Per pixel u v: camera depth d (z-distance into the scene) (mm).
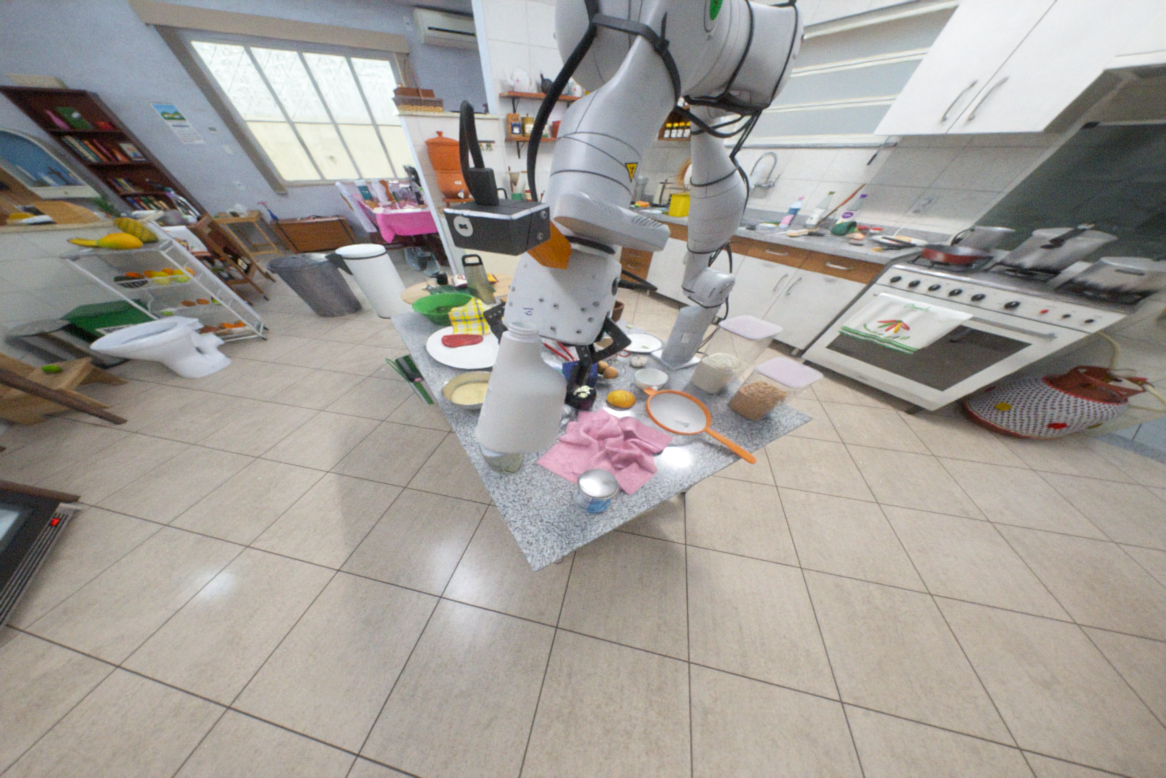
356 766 741
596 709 818
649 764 745
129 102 3100
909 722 801
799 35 317
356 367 2095
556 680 862
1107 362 1462
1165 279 1011
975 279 1295
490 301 1272
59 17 2651
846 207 1933
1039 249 1231
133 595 1022
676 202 2311
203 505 1281
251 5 3004
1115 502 1309
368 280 2361
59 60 2788
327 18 3250
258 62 3270
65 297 1892
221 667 881
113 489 1339
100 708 816
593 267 242
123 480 1375
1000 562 1115
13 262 1701
